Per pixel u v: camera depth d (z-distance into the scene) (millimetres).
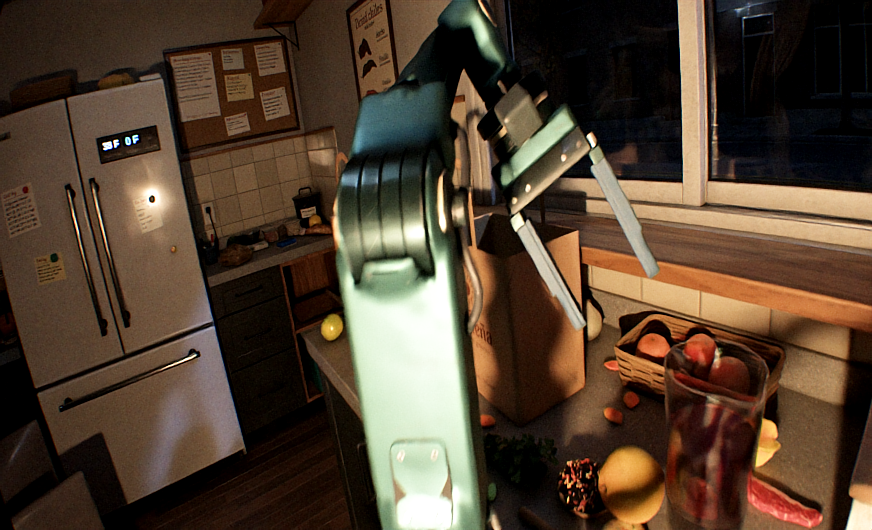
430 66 313
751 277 651
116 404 1965
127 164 1903
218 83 2736
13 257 1640
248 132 2884
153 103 1939
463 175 241
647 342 870
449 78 341
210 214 2775
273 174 3017
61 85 1891
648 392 835
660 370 794
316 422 2714
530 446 708
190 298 2134
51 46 2150
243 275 2375
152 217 1991
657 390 817
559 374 865
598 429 787
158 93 1947
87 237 1831
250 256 2462
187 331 2205
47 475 1515
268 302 2496
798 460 618
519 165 370
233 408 2314
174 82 2580
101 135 1823
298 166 3113
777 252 716
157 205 1999
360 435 1168
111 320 1924
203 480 2287
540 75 360
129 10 2385
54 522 1104
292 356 2613
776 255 706
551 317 833
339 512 2022
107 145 1840
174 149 2019
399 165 220
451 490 251
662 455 700
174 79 2578
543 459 745
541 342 828
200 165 2733
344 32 2189
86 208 1822
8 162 1588
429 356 235
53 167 1715
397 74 1807
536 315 812
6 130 1566
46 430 1837
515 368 803
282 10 2511
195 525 2029
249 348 2461
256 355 2485
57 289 1771
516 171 372
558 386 868
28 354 1708
